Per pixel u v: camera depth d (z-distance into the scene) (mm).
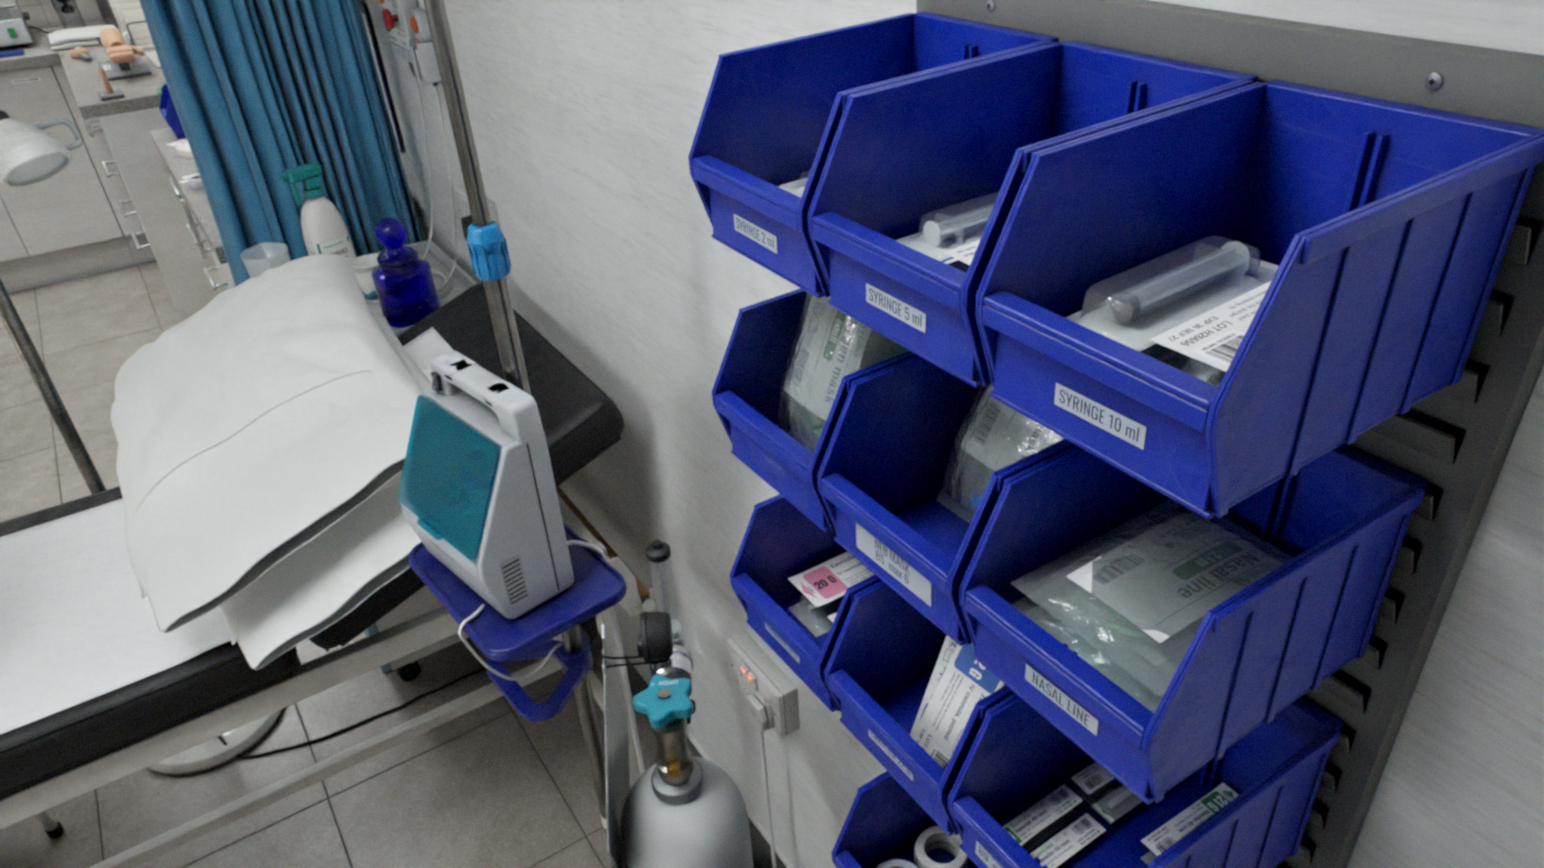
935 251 629
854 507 693
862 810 939
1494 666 601
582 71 1409
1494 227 480
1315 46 548
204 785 2179
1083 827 751
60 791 1367
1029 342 494
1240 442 439
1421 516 585
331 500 1347
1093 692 543
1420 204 425
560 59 1459
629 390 1680
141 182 3566
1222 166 572
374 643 1531
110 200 4482
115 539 1629
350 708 2337
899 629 849
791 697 1501
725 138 732
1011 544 620
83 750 1338
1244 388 421
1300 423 461
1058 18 681
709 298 1312
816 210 618
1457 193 438
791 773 1641
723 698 1803
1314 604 561
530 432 1141
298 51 2175
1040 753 758
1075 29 672
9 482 3213
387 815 2087
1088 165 512
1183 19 606
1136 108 629
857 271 617
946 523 764
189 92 2048
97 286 4499
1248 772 747
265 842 2051
